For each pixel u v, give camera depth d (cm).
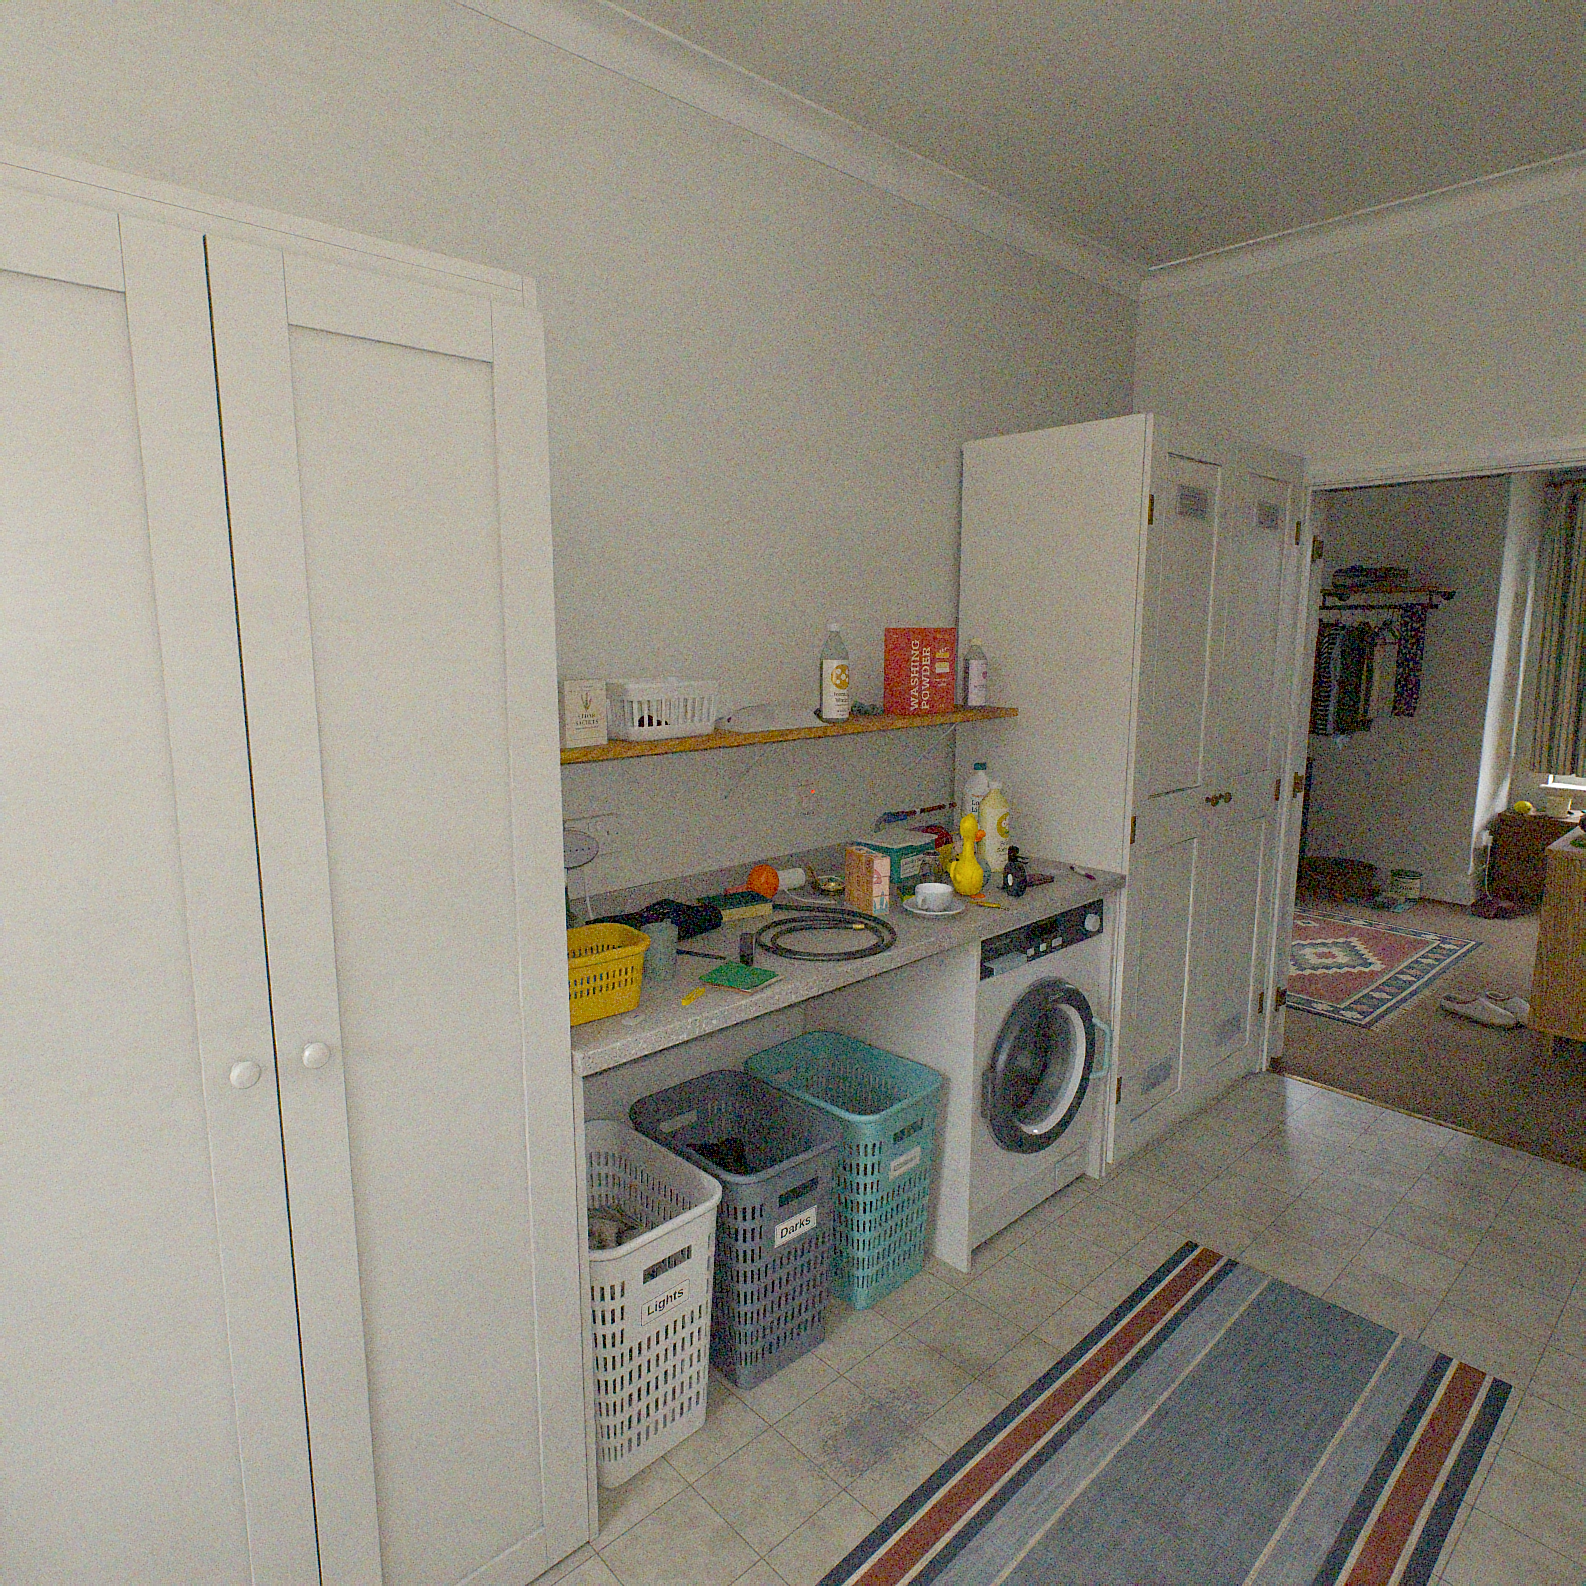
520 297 140.2
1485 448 285.5
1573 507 574.8
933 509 293.7
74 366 106.1
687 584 236.3
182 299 111.3
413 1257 144.5
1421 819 581.8
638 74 211.4
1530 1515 178.4
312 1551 138.4
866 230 262.4
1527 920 538.3
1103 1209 271.7
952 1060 240.5
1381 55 215.7
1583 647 578.5
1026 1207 267.2
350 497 126.5
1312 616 339.6
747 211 235.6
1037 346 319.0
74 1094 113.7
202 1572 129.5
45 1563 117.2
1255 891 335.6
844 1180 243.1
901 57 216.7
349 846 131.5
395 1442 146.0
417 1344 146.6
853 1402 204.2
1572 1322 227.8
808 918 227.3
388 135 179.8
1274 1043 364.8
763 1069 253.4
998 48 213.2
